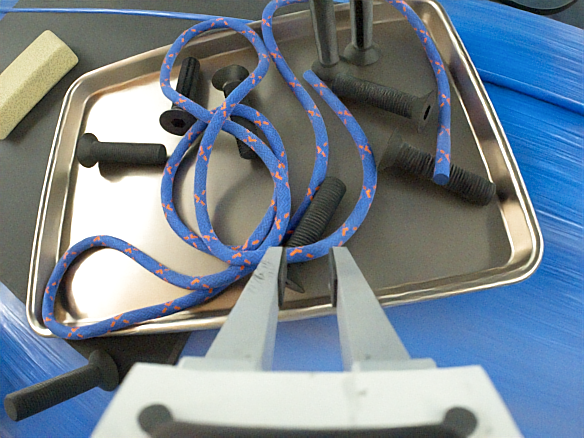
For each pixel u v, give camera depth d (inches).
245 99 9.79
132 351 8.37
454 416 2.00
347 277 5.43
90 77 11.64
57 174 10.41
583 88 9.09
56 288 9.12
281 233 8.13
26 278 9.79
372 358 3.54
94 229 9.87
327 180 8.46
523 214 7.25
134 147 9.78
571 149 8.48
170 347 8.26
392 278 7.91
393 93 8.82
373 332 4.00
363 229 8.44
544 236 7.81
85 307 9.00
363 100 9.27
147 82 11.73
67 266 9.45
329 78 10.17
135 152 9.79
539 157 8.57
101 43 13.59
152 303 8.70
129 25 13.66
